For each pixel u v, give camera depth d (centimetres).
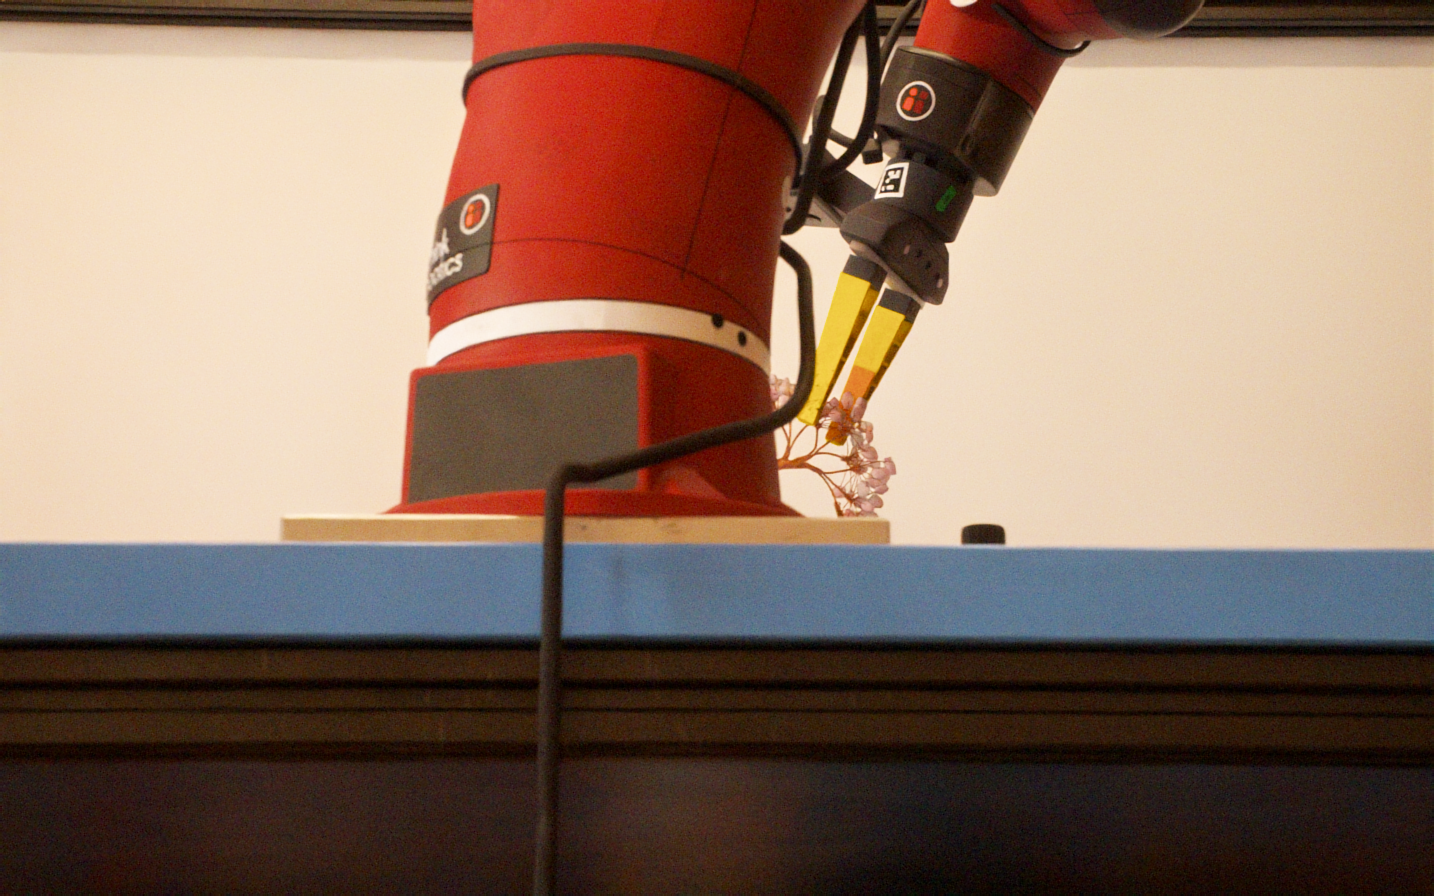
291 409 189.9
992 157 150.5
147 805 122.4
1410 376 192.6
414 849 138.0
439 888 154.6
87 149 195.0
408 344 191.5
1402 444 191.2
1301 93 198.7
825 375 149.7
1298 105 198.4
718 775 114.9
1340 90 198.8
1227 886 153.0
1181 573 88.5
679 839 134.7
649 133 97.8
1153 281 194.2
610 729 87.5
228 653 87.9
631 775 114.9
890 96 148.8
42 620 87.1
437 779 115.7
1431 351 193.2
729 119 99.1
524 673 88.0
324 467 188.7
